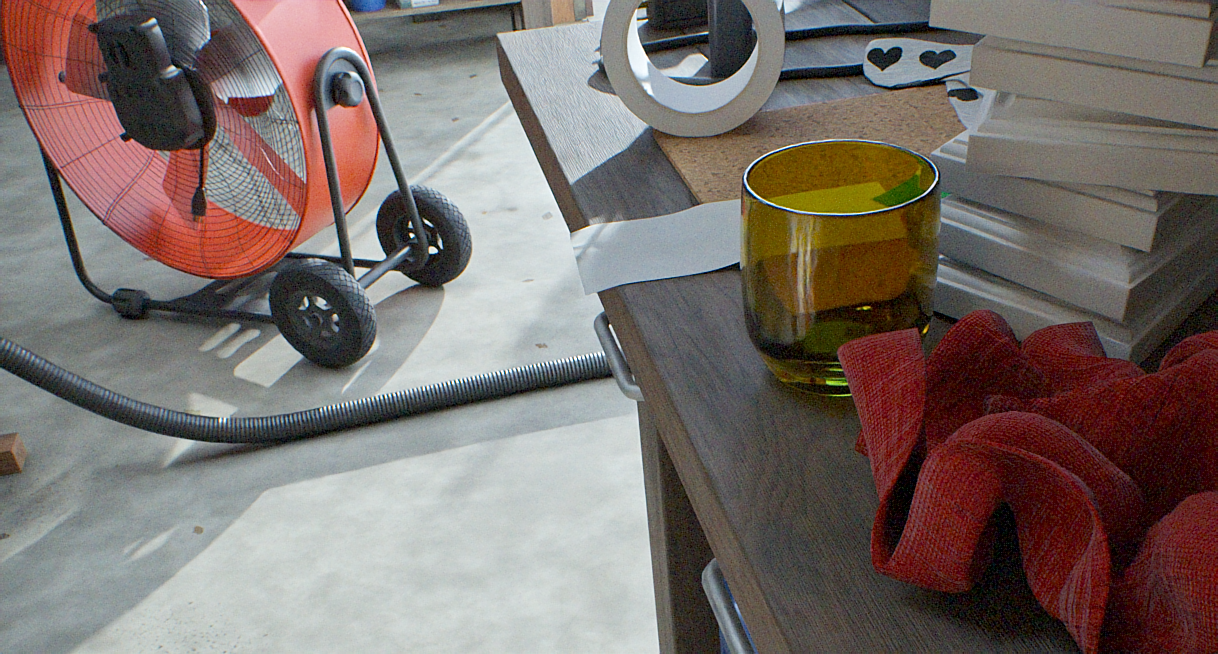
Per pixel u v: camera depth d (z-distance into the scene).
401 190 2.346
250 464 2.037
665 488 1.080
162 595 1.773
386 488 1.960
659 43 0.895
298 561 1.819
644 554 1.787
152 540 1.882
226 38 2.166
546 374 2.160
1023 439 0.379
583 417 2.099
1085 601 0.348
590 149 0.745
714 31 0.816
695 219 0.646
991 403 0.422
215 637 1.693
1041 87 0.470
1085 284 0.490
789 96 0.803
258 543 1.861
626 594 1.717
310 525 1.890
